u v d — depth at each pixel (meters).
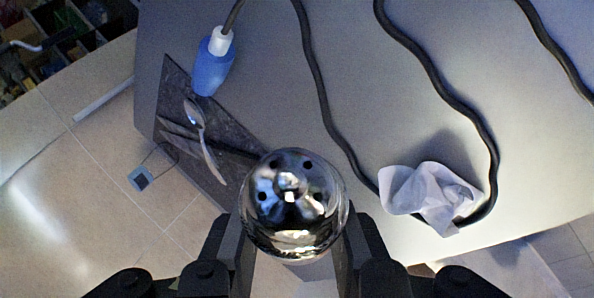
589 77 0.197
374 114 0.350
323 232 0.077
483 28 0.230
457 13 0.235
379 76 0.316
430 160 0.345
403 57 0.288
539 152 0.262
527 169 0.280
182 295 0.062
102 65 0.869
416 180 0.330
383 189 0.357
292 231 0.066
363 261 0.079
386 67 0.305
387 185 0.362
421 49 0.268
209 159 0.569
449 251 0.423
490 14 0.220
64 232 0.627
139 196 0.766
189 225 0.798
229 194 0.685
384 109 0.338
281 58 0.370
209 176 0.684
